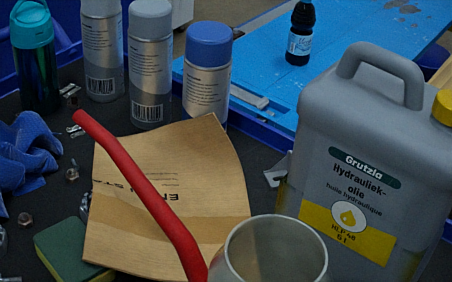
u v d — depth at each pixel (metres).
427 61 2.621
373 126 0.508
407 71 0.513
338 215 0.586
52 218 0.711
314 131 0.555
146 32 0.767
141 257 0.650
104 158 0.806
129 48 0.799
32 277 0.633
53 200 0.737
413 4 1.617
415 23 1.508
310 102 0.540
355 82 0.561
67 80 0.968
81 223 0.668
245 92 1.167
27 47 0.796
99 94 0.911
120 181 0.755
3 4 1.592
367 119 0.514
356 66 0.554
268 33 1.380
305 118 0.551
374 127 0.508
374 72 0.580
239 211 0.741
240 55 1.283
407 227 0.533
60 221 0.708
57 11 1.784
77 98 0.926
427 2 1.643
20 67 0.823
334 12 1.512
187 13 2.895
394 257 0.562
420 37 1.440
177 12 2.816
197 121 0.771
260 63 1.261
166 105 0.858
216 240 0.699
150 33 0.768
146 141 0.831
